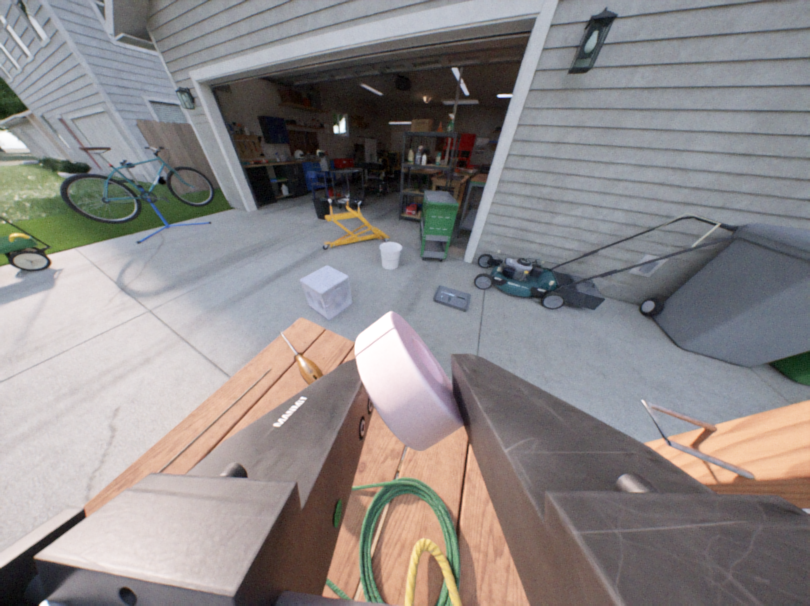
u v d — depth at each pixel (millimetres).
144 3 2394
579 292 1711
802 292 987
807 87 969
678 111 1206
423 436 73
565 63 1303
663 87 1182
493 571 195
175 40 2551
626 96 1267
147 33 2710
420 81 4420
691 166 1301
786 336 1127
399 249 2310
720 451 136
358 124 6824
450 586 177
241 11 1999
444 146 7349
